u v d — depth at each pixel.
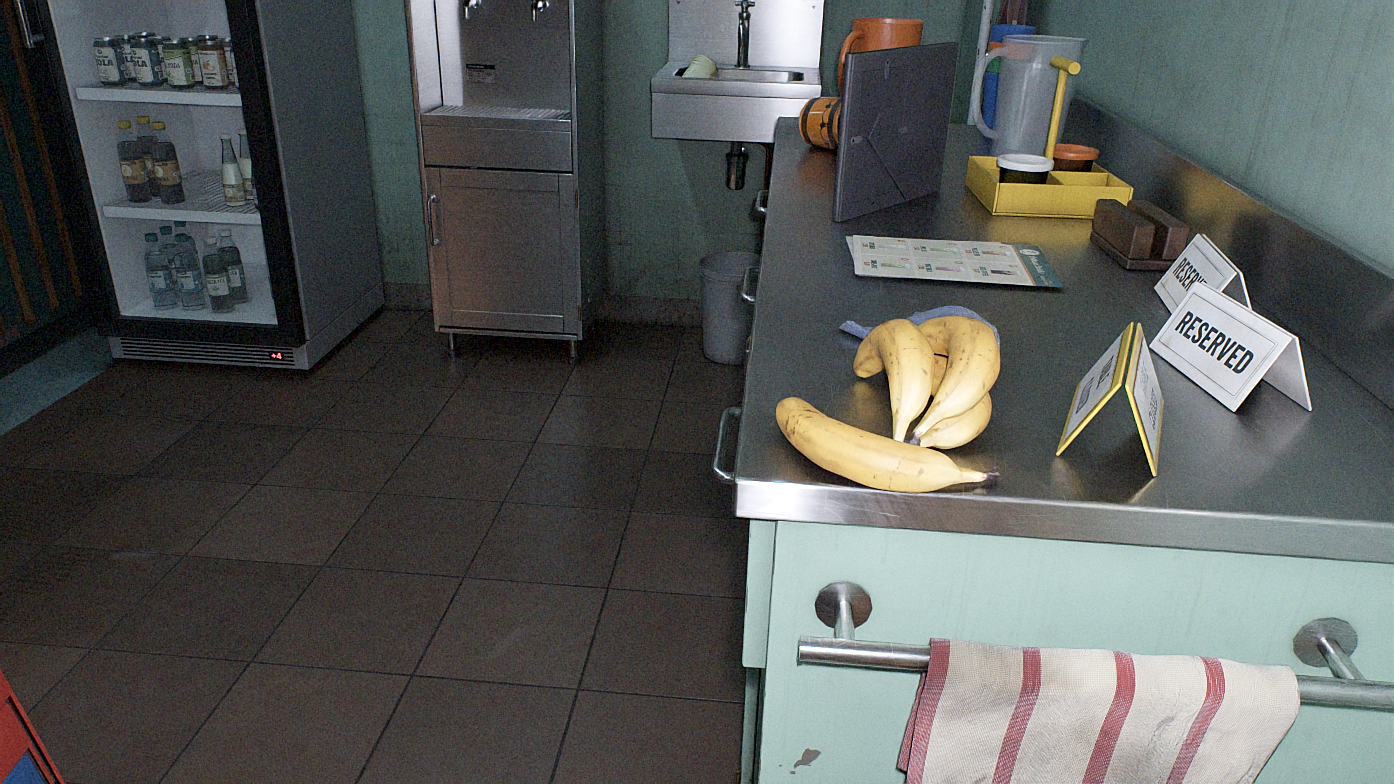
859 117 1.183
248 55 2.492
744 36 2.788
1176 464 0.673
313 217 2.861
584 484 2.400
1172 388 0.790
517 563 2.094
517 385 2.908
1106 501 0.626
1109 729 0.627
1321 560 0.639
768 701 0.727
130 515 2.220
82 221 2.721
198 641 1.840
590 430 2.660
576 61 2.664
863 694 0.717
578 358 3.060
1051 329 0.903
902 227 1.208
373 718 1.674
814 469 0.653
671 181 3.177
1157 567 0.652
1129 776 0.639
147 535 2.150
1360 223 0.848
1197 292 0.838
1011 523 0.634
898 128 1.256
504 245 2.899
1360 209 0.850
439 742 1.630
